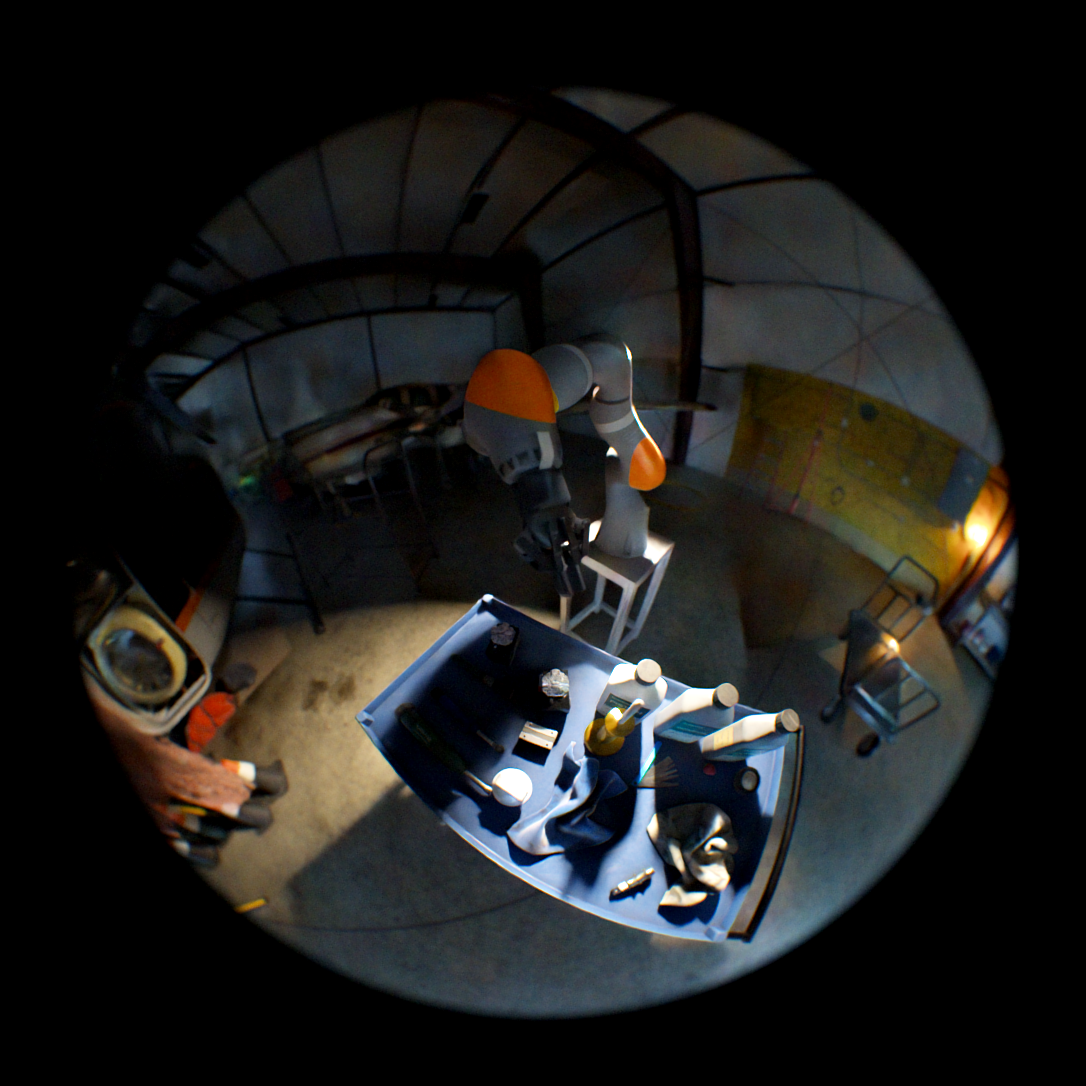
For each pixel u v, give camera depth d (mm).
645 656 1406
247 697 905
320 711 1023
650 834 233
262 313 2531
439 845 559
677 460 4558
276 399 5851
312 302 3632
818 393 1812
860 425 1411
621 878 171
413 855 488
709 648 1377
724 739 297
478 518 2978
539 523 308
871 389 1022
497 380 258
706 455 4243
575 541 329
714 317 2605
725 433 3664
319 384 6794
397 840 535
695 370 3457
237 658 1138
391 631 1618
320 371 6480
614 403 567
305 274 1998
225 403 4138
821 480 2323
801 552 2102
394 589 1994
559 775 357
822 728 683
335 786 676
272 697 989
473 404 283
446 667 565
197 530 677
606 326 4718
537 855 224
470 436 339
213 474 1142
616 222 2350
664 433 4638
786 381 2184
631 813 277
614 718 323
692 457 4564
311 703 1051
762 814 191
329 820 502
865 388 1102
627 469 746
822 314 1053
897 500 1181
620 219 2215
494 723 452
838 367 1331
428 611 1789
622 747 393
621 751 386
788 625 1375
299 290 2650
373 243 2235
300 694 1080
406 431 3563
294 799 510
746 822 193
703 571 2001
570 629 1506
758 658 1229
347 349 6628
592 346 446
